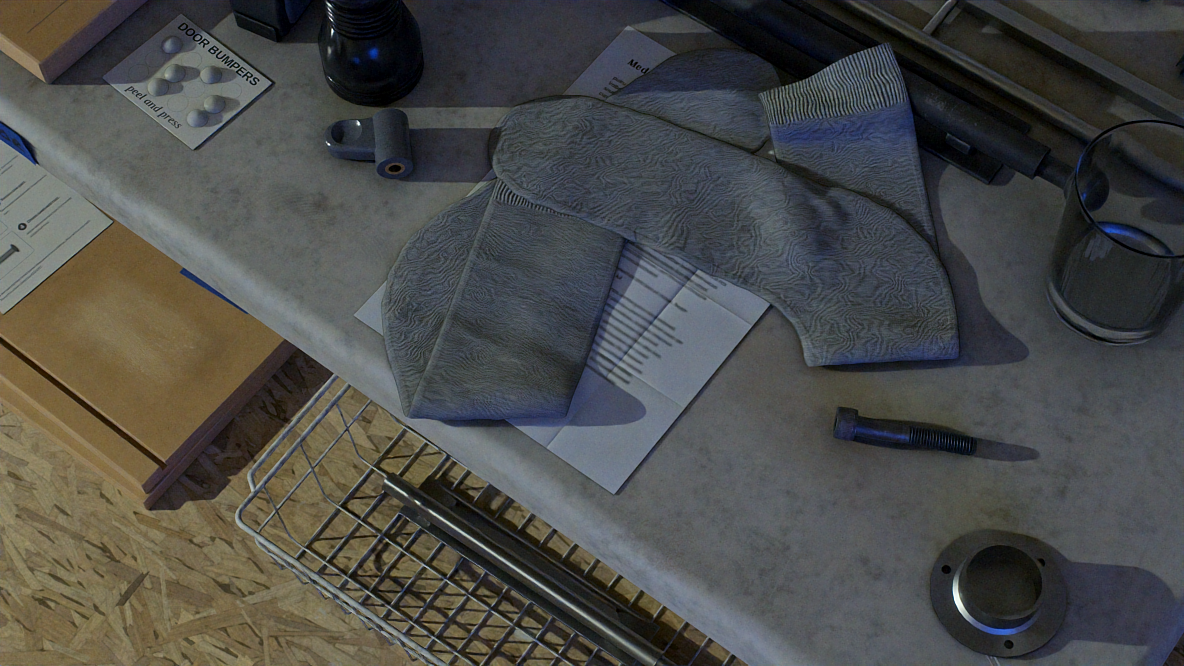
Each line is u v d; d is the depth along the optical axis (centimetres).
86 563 168.0
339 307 95.4
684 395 92.7
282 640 164.3
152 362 173.8
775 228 96.7
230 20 104.8
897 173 99.0
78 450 171.5
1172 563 88.2
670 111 101.1
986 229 97.6
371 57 98.5
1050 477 90.5
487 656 163.1
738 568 88.2
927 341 93.1
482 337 93.7
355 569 167.6
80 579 167.2
